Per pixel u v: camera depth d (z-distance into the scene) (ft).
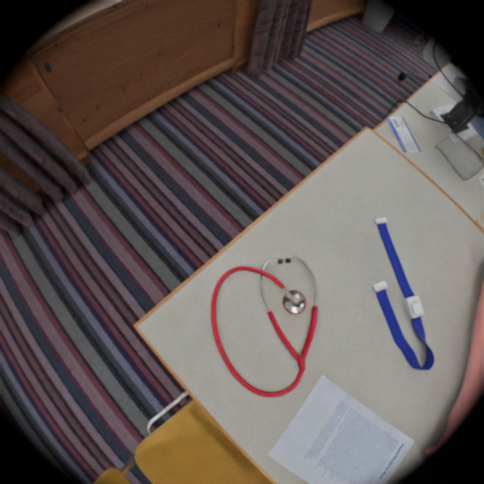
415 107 2.267
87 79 3.488
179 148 4.844
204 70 5.026
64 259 3.986
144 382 3.467
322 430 1.325
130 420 3.279
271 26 4.681
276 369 1.429
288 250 1.677
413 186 1.926
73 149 4.232
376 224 1.778
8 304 3.670
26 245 4.020
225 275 1.563
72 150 4.231
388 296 1.610
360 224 1.776
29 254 3.972
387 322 1.547
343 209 1.808
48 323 3.633
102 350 3.570
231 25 4.540
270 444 1.290
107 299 3.823
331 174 1.906
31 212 4.228
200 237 4.254
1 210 3.701
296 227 1.738
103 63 3.474
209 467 1.935
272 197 4.596
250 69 5.519
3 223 3.588
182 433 2.018
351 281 1.631
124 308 3.796
